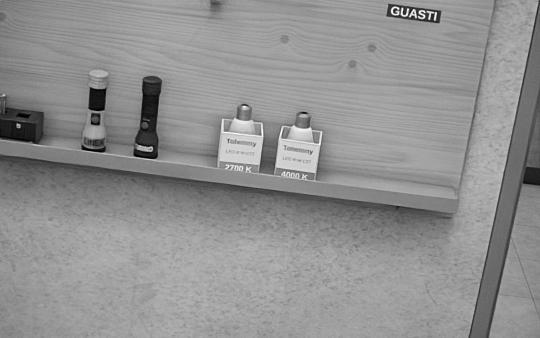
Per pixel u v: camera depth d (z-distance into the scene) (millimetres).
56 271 2222
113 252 2203
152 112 2034
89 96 2032
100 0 2022
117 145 2105
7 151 2033
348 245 2179
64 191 2164
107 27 2038
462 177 2123
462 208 2144
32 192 2167
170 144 2110
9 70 2073
